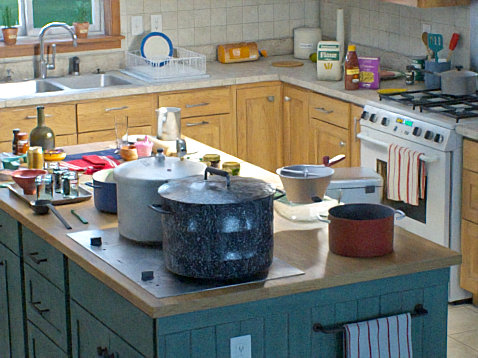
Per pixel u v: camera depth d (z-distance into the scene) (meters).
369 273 4.499
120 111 7.810
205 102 8.034
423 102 7.205
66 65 8.234
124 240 4.847
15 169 5.907
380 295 4.580
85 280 4.765
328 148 7.830
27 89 8.030
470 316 6.760
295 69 8.309
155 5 8.420
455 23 7.642
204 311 4.290
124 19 8.350
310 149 8.012
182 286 4.345
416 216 6.978
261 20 8.759
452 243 6.816
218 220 4.309
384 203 7.230
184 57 8.563
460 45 7.626
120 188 4.798
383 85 7.742
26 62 8.122
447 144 6.679
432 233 6.867
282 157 8.361
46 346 5.245
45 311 5.151
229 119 8.126
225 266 4.349
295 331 4.457
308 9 8.892
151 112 7.919
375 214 4.785
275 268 4.510
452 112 6.886
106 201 5.178
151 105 7.910
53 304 5.134
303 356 4.491
